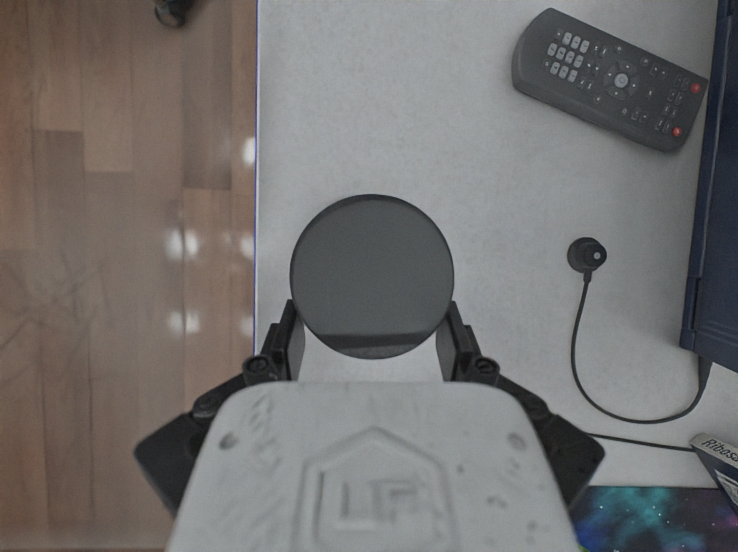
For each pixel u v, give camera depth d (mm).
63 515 1158
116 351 1121
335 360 338
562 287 342
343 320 165
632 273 344
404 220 162
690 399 358
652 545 366
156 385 1135
